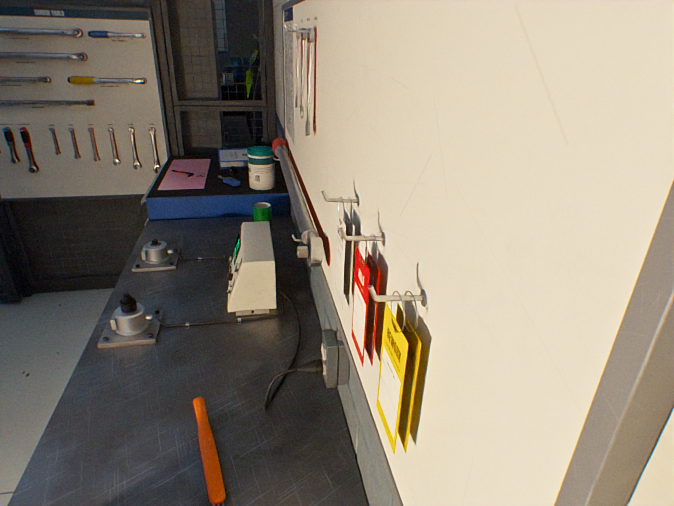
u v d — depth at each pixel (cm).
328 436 97.2
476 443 34.6
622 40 19.3
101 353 119.6
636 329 19.0
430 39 38.9
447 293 38.3
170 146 281.0
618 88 19.6
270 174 212.5
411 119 44.5
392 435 47.8
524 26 25.9
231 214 211.7
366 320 56.8
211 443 90.4
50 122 260.5
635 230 19.1
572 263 23.1
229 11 402.7
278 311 140.0
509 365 29.4
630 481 22.3
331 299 96.0
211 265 165.9
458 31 33.8
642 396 19.5
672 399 20.0
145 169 281.8
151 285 151.8
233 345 124.3
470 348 34.7
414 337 43.2
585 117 21.6
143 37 249.0
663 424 20.8
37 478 86.3
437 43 37.6
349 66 69.3
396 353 44.8
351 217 73.8
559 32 23.1
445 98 36.6
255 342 125.8
